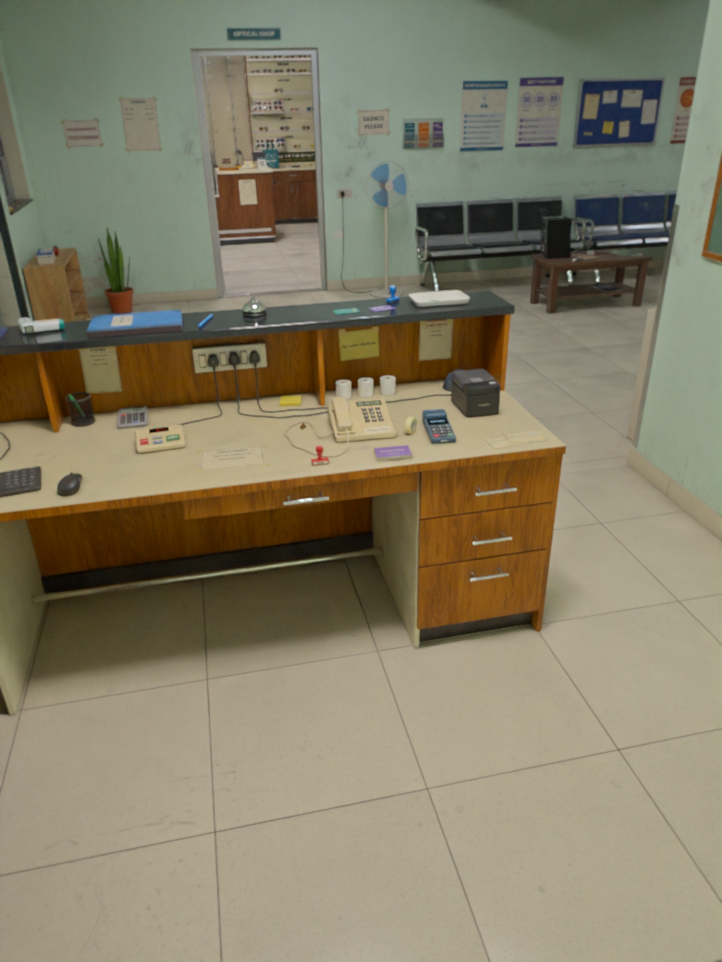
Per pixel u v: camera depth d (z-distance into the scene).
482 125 6.996
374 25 6.422
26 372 2.505
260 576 3.015
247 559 3.022
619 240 7.215
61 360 2.512
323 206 7.061
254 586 2.954
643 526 3.303
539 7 6.642
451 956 1.674
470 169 7.165
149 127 6.403
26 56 5.981
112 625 2.752
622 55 6.988
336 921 1.750
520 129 7.090
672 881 1.822
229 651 2.611
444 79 6.744
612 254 6.563
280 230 10.799
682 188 3.174
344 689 2.433
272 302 7.028
